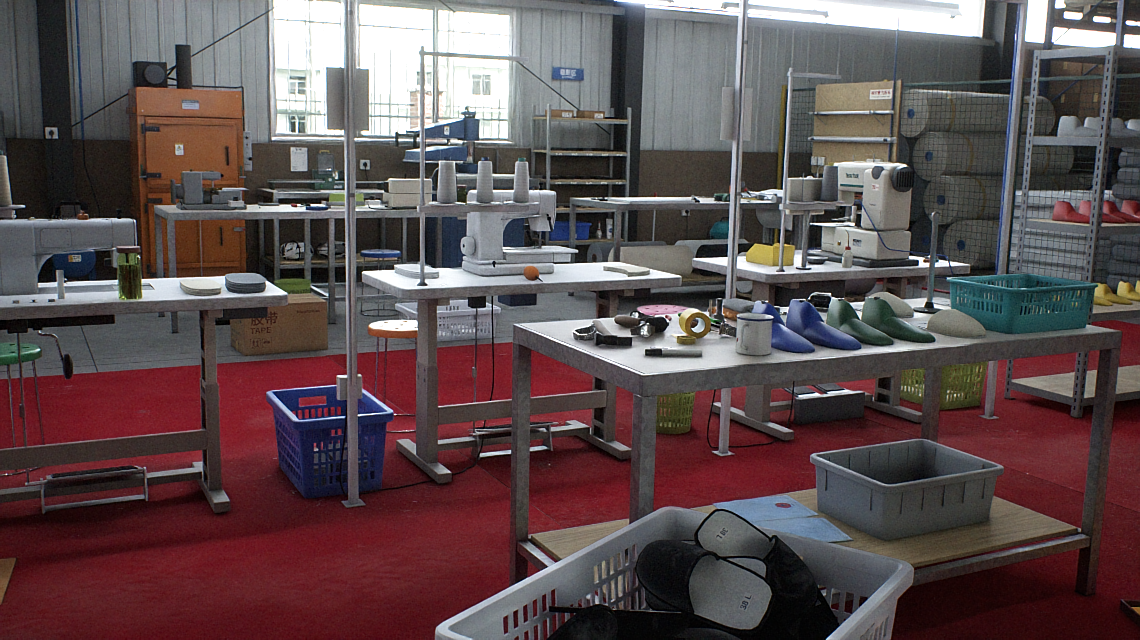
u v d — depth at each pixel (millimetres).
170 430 4760
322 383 5717
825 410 5166
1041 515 3329
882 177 4884
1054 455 4697
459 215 7812
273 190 9380
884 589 2003
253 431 4775
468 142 10184
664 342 2766
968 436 4973
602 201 8555
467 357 6477
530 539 3081
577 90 11140
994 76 13617
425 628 2911
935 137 11087
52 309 3366
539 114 10981
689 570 1942
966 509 3215
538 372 6111
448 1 10369
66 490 3746
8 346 4207
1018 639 2930
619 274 4458
